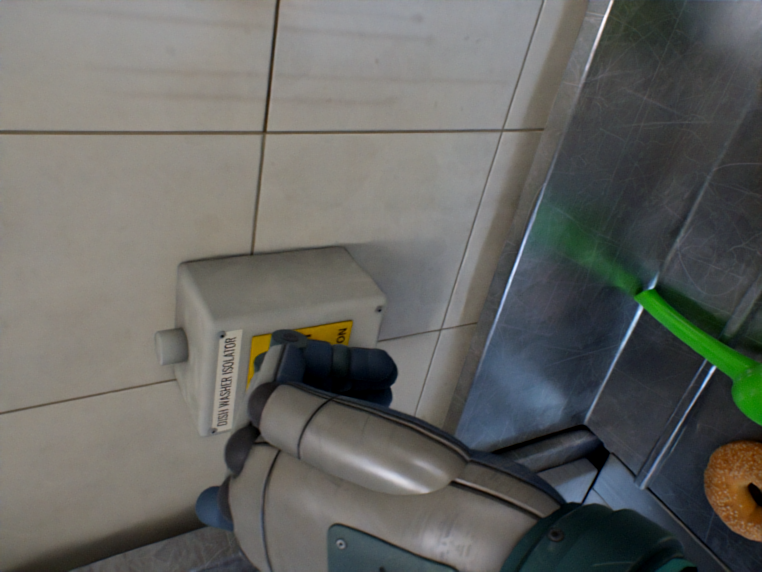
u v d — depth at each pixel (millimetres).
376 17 417
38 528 523
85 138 375
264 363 219
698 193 609
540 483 179
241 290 429
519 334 601
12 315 414
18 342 426
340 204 486
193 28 369
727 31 504
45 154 370
